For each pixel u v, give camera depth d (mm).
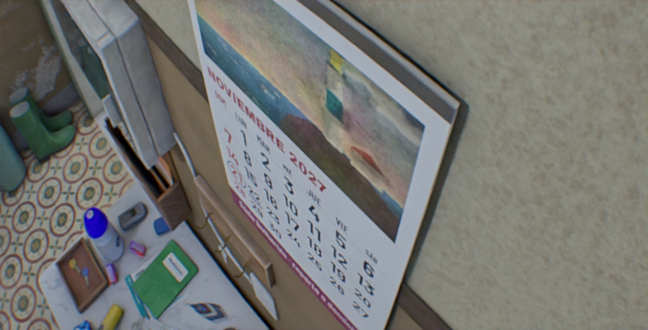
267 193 559
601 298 240
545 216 247
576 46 180
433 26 241
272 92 401
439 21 236
